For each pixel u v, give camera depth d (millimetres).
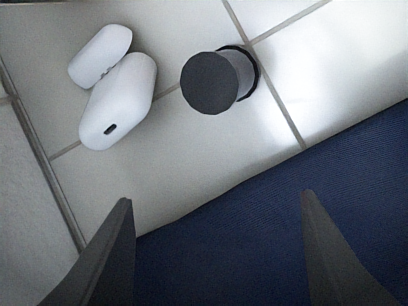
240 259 229
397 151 199
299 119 236
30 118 305
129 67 246
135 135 274
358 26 222
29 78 303
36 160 300
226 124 251
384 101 220
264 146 244
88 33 283
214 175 256
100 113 233
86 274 93
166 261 241
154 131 269
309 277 110
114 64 260
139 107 230
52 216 290
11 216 268
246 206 225
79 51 267
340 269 89
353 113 225
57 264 277
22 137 300
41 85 300
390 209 203
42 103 300
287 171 218
